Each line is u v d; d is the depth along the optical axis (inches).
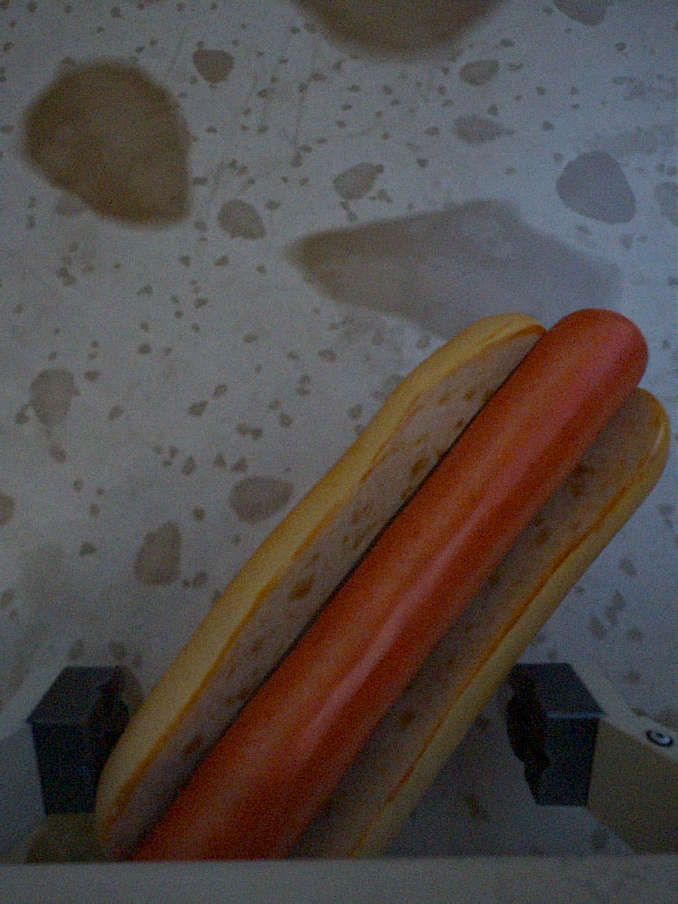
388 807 3.42
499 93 6.17
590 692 3.75
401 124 6.06
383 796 3.47
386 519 4.34
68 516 5.04
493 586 4.03
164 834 3.28
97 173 5.88
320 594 4.21
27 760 3.44
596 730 3.56
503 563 4.10
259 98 6.12
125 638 4.80
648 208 5.85
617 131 6.07
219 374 5.37
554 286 5.63
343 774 3.48
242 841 3.15
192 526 5.03
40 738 3.48
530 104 6.14
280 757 3.28
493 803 4.54
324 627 3.67
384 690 3.47
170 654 4.78
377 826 3.38
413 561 3.59
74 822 4.47
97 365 5.38
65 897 2.06
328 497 3.96
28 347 5.42
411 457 4.13
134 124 6.03
